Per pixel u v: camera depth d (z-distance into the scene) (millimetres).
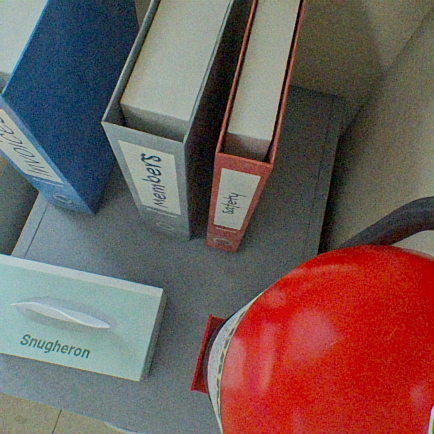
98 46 493
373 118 648
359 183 627
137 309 508
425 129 446
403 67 575
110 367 486
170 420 548
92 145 552
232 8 386
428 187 403
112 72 557
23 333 495
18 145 433
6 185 704
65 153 477
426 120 450
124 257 618
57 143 451
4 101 343
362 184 611
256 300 210
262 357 151
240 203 418
